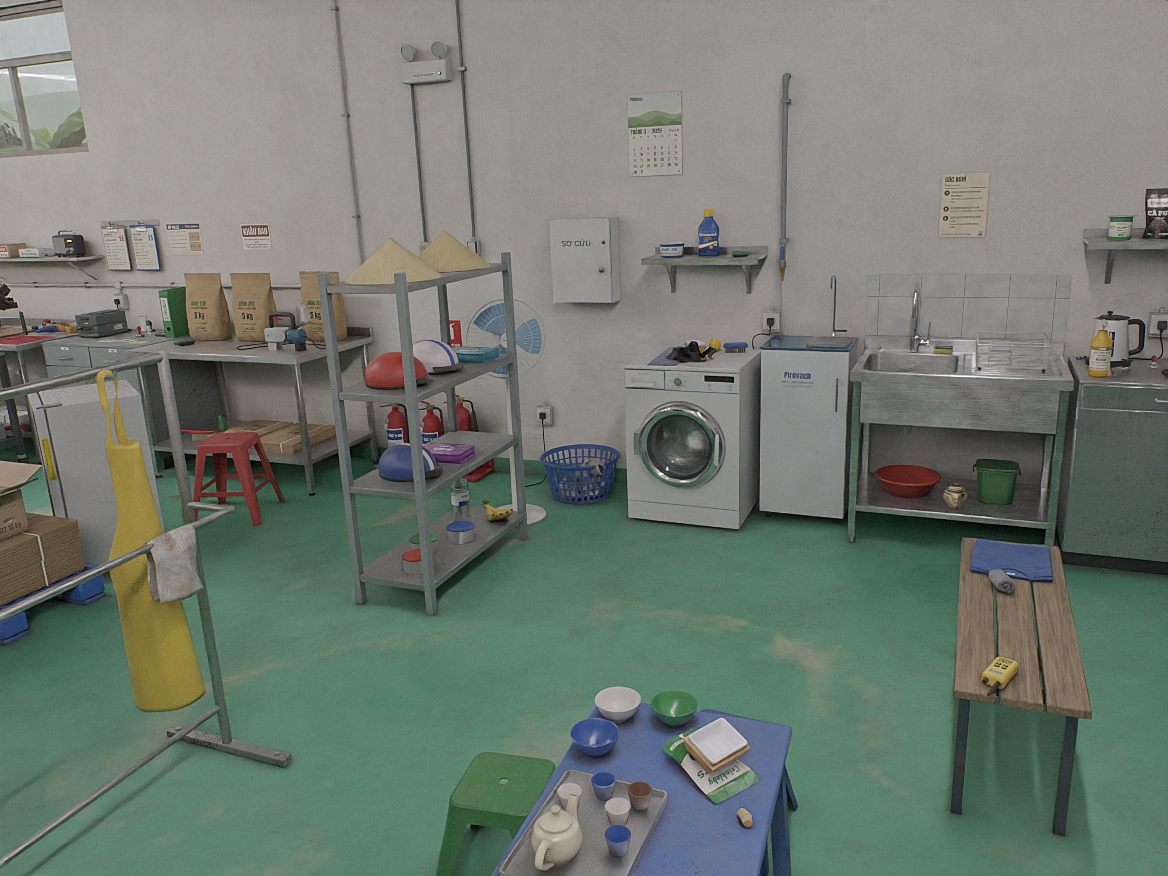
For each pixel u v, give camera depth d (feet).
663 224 16.311
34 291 23.052
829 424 14.909
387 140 18.021
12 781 9.512
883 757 9.289
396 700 10.702
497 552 14.855
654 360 15.396
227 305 19.631
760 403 16.170
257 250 19.981
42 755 9.936
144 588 8.410
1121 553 13.010
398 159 18.038
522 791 7.588
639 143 16.079
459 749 9.723
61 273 22.511
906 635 11.676
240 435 16.957
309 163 18.868
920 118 14.275
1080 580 12.984
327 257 19.312
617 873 5.826
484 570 14.187
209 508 9.006
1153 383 12.314
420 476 12.202
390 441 19.250
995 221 14.248
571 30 16.034
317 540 15.696
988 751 9.312
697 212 16.018
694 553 14.481
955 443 15.358
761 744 7.094
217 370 20.965
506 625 12.397
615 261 16.588
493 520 14.822
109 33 19.986
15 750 10.048
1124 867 7.718
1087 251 13.872
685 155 15.838
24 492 18.988
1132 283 13.754
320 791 9.142
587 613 12.638
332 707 10.615
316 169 18.840
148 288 21.522
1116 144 13.370
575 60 16.147
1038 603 9.293
